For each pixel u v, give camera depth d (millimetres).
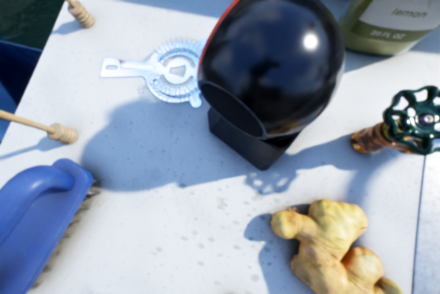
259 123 144
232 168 251
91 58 295
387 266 220
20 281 211
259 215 239
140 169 260
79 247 248
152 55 287
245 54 122
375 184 235
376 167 238
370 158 241
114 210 253
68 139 265
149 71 283
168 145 263
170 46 283
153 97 276
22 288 211
